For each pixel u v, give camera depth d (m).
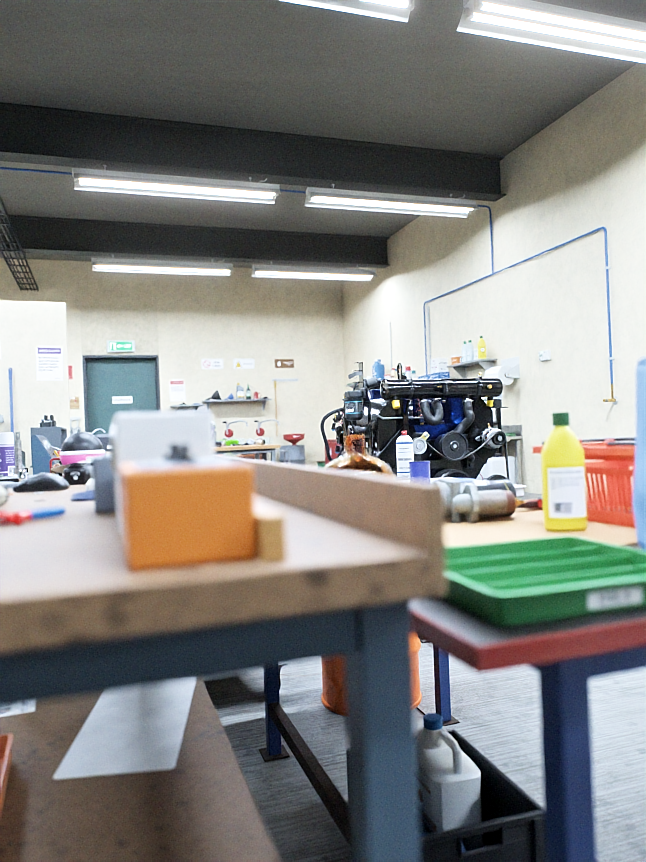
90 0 3.610
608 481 1.302
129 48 4.068
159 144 5.057
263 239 7.875
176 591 0.516
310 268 8.024
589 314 4.986
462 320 6.717
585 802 0.728
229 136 5.229
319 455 9.844
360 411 3.561
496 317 6.145
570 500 1.240
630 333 4.609
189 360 9.268
